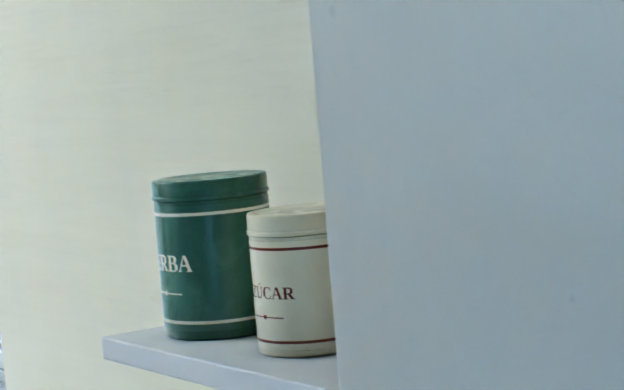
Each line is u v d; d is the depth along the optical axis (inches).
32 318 84.31
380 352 36.19
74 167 77.43
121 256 74.13
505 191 31.79
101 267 76.14
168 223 54.79
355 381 37.20
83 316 78.63
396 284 35.35
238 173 56.53
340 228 36.98
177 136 68.09
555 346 31.04
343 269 37.07
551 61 30.17
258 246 50.30
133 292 73.51
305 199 60.09
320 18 36.65
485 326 32.84
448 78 32.91
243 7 62.26
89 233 76.85
